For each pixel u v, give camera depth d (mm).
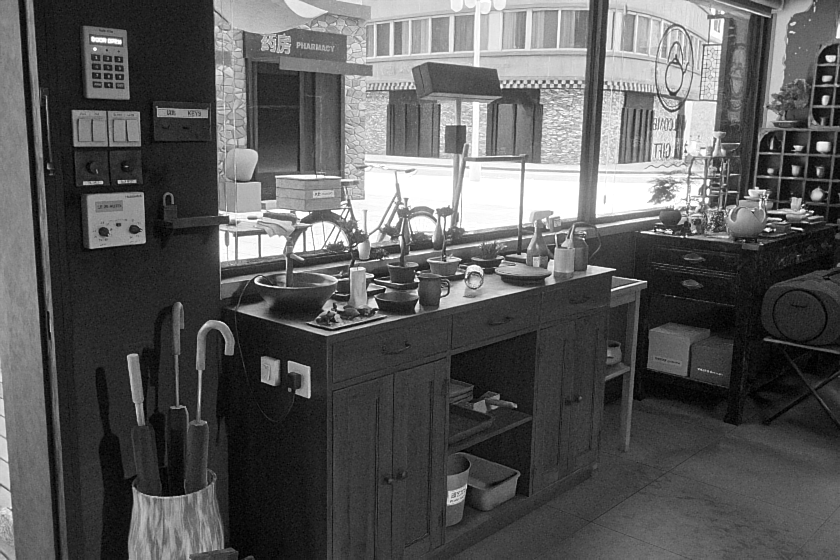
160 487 2065
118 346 2114
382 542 2326
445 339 2408
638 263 4112
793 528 2883
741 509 3020
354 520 2236
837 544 2778
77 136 1949
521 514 2917
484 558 2638
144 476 2033
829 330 3579
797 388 4468
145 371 2182
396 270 2660
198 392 2026
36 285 1985
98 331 2067
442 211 2801
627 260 4100
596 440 3194
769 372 4158
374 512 2293
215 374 2350
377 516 2296
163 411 2240
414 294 2383
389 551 2354
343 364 2111
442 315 2362
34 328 2053
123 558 2213
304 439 2168
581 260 3044
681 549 2722
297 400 2168
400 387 2289
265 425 2278
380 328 2177
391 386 2260
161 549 2018
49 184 1922
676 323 4314
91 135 1974
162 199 2148
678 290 3990
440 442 2460
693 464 3419
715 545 2753
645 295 4108
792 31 5051
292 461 2215
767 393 4371
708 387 3956
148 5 2044
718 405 4163
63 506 2071
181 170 2177
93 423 2093
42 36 1863
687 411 4063
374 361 2195
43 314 2004
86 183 1982
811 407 4163
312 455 2154
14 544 2403
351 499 2215
